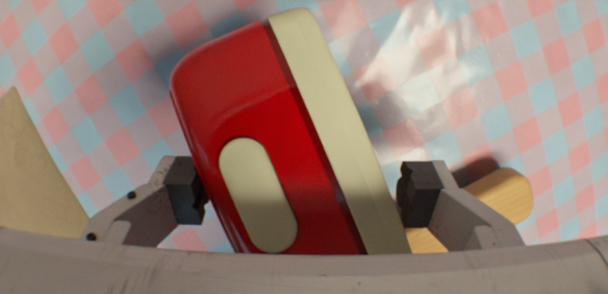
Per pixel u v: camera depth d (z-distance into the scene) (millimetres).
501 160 214
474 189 192
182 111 98
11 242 61
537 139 210
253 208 92
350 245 98
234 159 91
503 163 214
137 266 61
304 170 96
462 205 92
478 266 64
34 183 212
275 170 99
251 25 100
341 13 184
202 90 95
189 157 108
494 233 82
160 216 97
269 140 95
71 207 219
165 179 98
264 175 92
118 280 58
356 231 98
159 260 63
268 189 92
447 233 100
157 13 181
